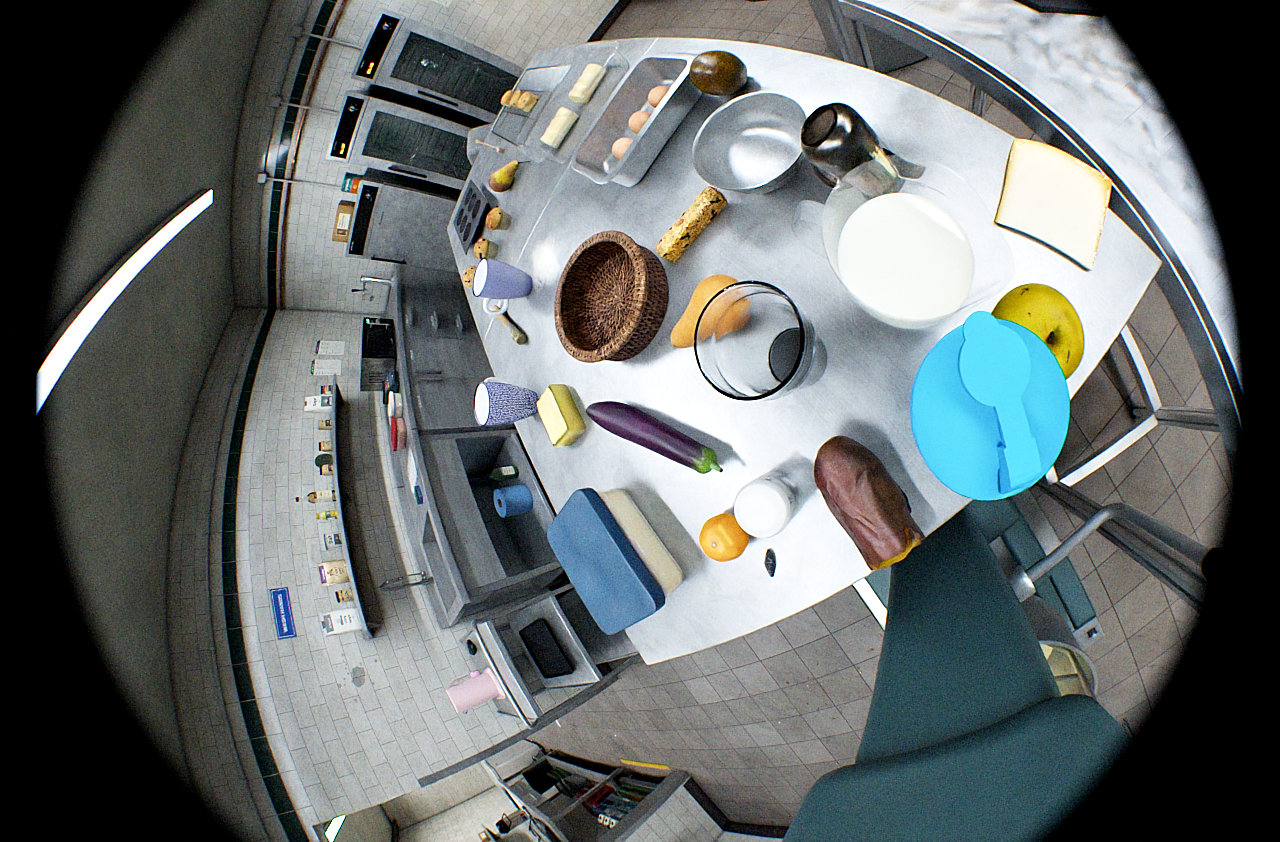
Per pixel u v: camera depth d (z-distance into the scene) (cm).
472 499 167.4
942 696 14.7
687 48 39.9
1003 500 41.2
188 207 60.3
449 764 90.9
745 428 37.9
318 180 161.3
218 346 139.3
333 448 158.0
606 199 53.5
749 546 37.1
